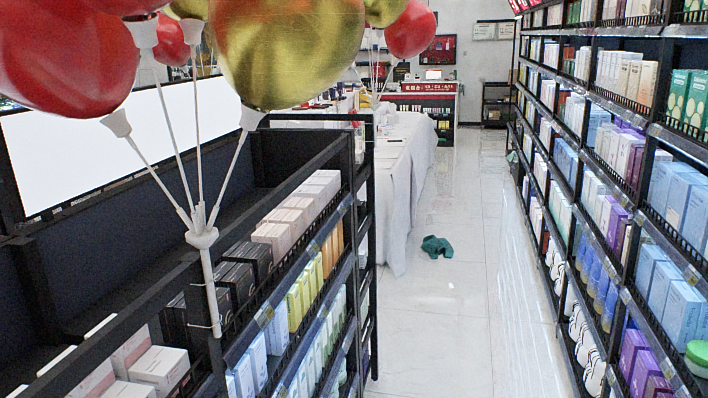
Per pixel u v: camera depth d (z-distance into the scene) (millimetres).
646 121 1526
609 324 1953
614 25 2002
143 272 1144
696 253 1182
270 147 1794
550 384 2430
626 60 1860
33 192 869
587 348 2334
